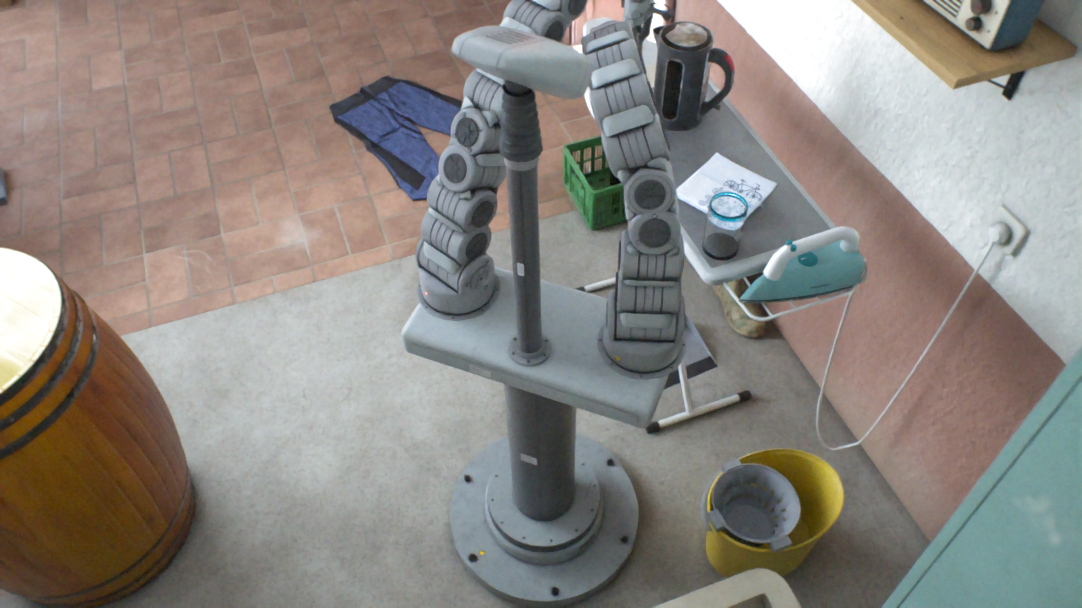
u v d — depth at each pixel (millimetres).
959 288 2019
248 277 3132
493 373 1821
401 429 2704
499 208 3339
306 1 4332
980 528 1021
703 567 2397
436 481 2585
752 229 2004
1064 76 1588
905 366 2306
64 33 4188
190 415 2753
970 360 2053
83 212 3370
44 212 3375
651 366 1746
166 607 2353
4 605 2366
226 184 3460
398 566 2416
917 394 2290
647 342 1727
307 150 3585
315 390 2806
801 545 2153
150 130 3691
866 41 2082
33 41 4148
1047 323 1795
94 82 3923
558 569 2352
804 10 2282
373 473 2606
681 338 1724
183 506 2394
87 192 3445
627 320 1688
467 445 2662
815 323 2687
